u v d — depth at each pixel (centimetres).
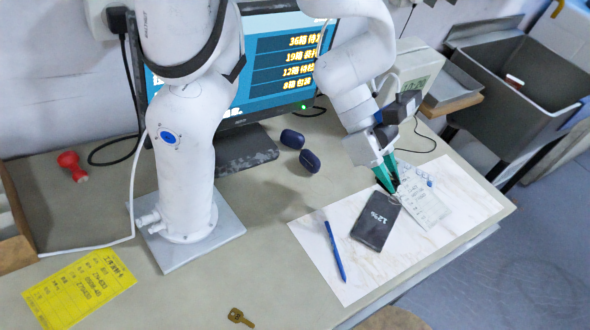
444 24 128.7
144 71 60.1
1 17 58.1
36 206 69.7
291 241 76.2
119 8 61.3
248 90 76.2
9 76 64.9
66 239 66.8
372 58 59.4
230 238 72.5
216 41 45.5
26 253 60.1
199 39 42.8
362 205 86.4
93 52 69.8
